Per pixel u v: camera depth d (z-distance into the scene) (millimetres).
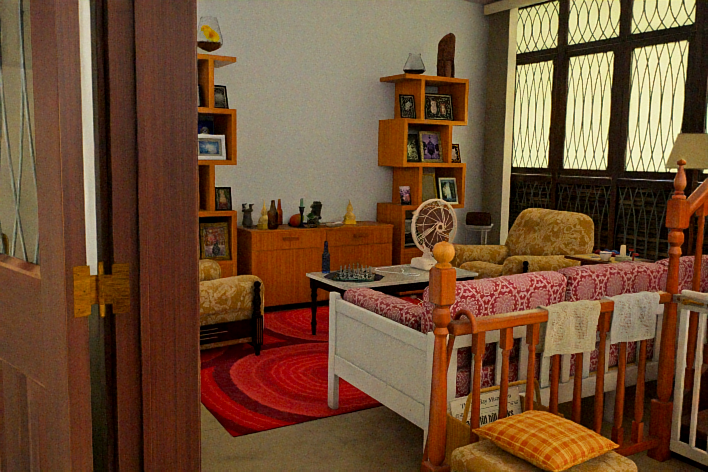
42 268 1168
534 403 2678
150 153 1160
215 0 5281
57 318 1138
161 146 1169
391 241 5874
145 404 1193
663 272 3305
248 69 5484
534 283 2846
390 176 6320
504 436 2047
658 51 5197
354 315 3099
